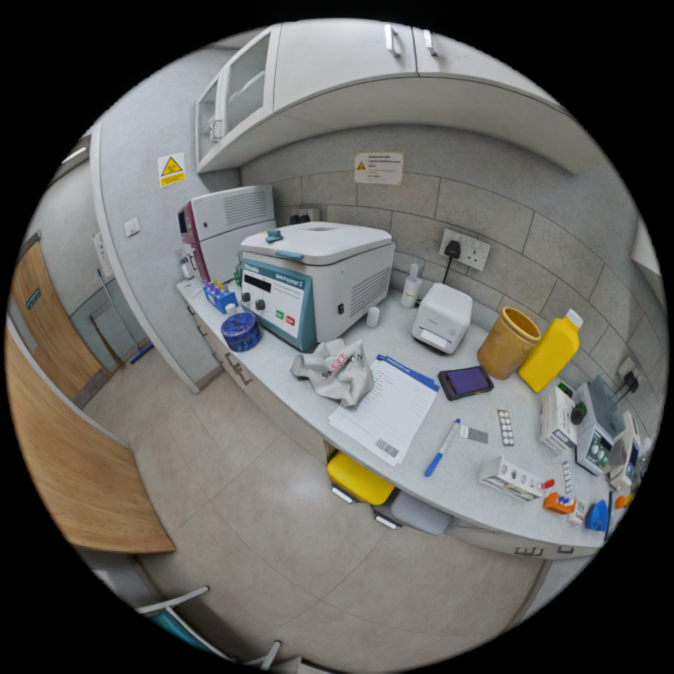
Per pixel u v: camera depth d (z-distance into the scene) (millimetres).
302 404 347
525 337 277
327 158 482
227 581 337
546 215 194
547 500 123
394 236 572
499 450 252
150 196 414
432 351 453
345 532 689
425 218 464
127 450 711
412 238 537
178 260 778
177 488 715
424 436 297
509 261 364
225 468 904
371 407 343
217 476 854
